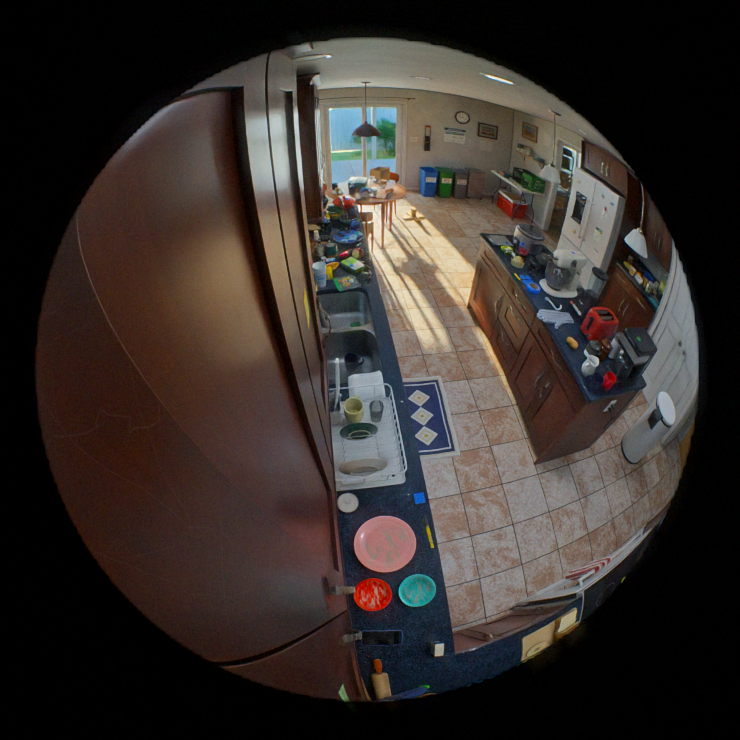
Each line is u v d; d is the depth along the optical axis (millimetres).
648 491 1827
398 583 995
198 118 101
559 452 2114
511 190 5679
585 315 1889
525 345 2261
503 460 2256
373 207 5234
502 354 2685
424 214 5048
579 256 1863
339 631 369
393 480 1272
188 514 86
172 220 104
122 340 75
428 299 3479
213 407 148
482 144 5039
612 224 2422
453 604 1582
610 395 1508
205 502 101
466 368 2845
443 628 852
